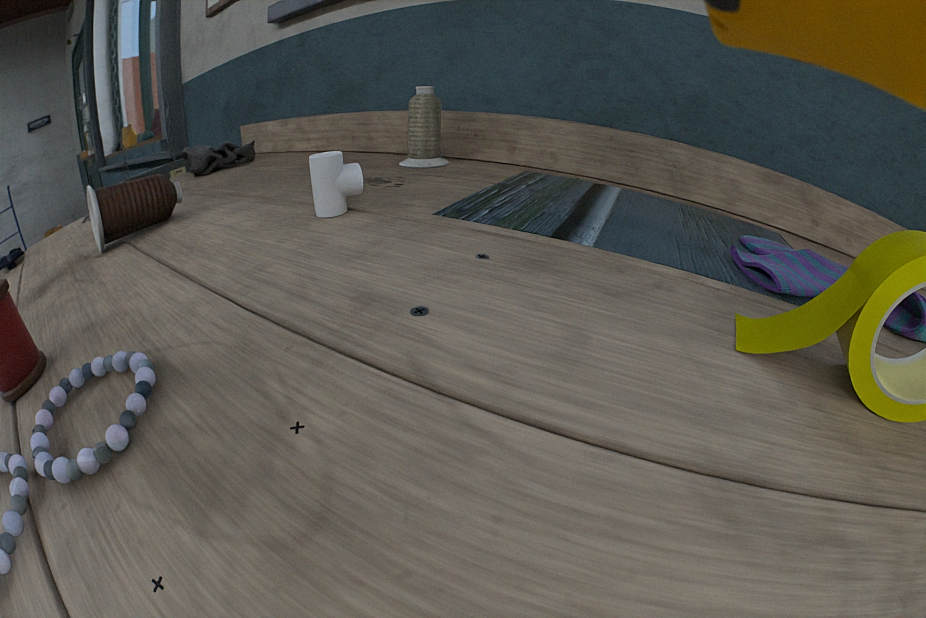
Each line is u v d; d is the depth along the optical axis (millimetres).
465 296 178
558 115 456
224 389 107
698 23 323
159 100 625
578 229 276
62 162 1460
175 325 131
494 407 121
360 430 104
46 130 1108
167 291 155
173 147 677
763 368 149
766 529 82
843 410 126
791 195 375
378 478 91
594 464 103
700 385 137
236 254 201
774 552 75
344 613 58
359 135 545
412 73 481
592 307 180
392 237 235
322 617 56
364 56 483
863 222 343
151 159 798
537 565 76
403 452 100
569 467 102
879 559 64
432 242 232
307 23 467
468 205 305
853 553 69
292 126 578
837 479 95
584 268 218
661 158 420
